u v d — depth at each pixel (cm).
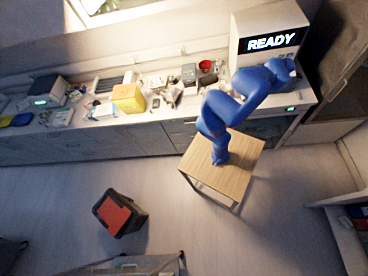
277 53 104.9
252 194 175.2
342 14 95.5
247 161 105.3
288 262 144.5
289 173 177.7
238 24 101.3
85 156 212.9
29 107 173.4
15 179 246.8
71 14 91.2
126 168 219.1
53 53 147.8
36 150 196.0
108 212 145.4
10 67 161.4
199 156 113.3
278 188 173.0
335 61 103.5
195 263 156.9
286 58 73.3
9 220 216.7
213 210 175.2
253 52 104.2
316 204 139.3
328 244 144.9
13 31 99.5
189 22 124.3
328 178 168.4
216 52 144.5
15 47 142.9
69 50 145.1
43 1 85.9
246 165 104.3
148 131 153.7
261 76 59.2
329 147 182.2
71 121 151.0
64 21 94.4
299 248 147.4
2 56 150.7
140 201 194.9
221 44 134.3
